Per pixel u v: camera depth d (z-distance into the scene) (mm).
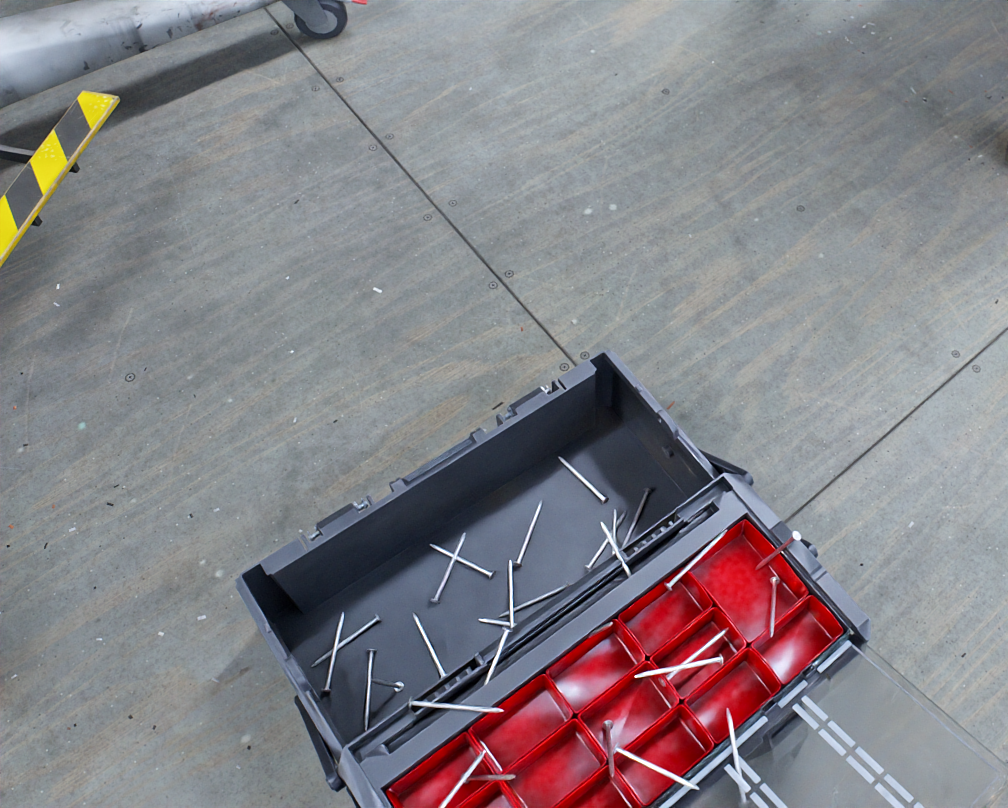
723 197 1370
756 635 879
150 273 1163
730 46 1564
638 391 1018
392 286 1204
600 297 1239
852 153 1458
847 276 1317
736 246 1320
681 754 808
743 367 1208
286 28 1450
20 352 1073
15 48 1115
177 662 907
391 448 1077
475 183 1321
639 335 1214
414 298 1198
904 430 1186
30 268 1140
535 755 779
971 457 1176
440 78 1431
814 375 1215
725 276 1288
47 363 1071
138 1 1224
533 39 1509
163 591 945
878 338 1263
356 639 939
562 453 1093
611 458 1098
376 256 1227
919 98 1554
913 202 1416
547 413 1012
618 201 1338
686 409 1161
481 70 1453
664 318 1234
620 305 1237
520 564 1003
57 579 933
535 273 1247
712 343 1222
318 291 1184
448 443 1091
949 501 1137
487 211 1296
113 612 924
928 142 1496
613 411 1134
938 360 1255
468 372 1148
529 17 1539
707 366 1201
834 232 1360
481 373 1150
